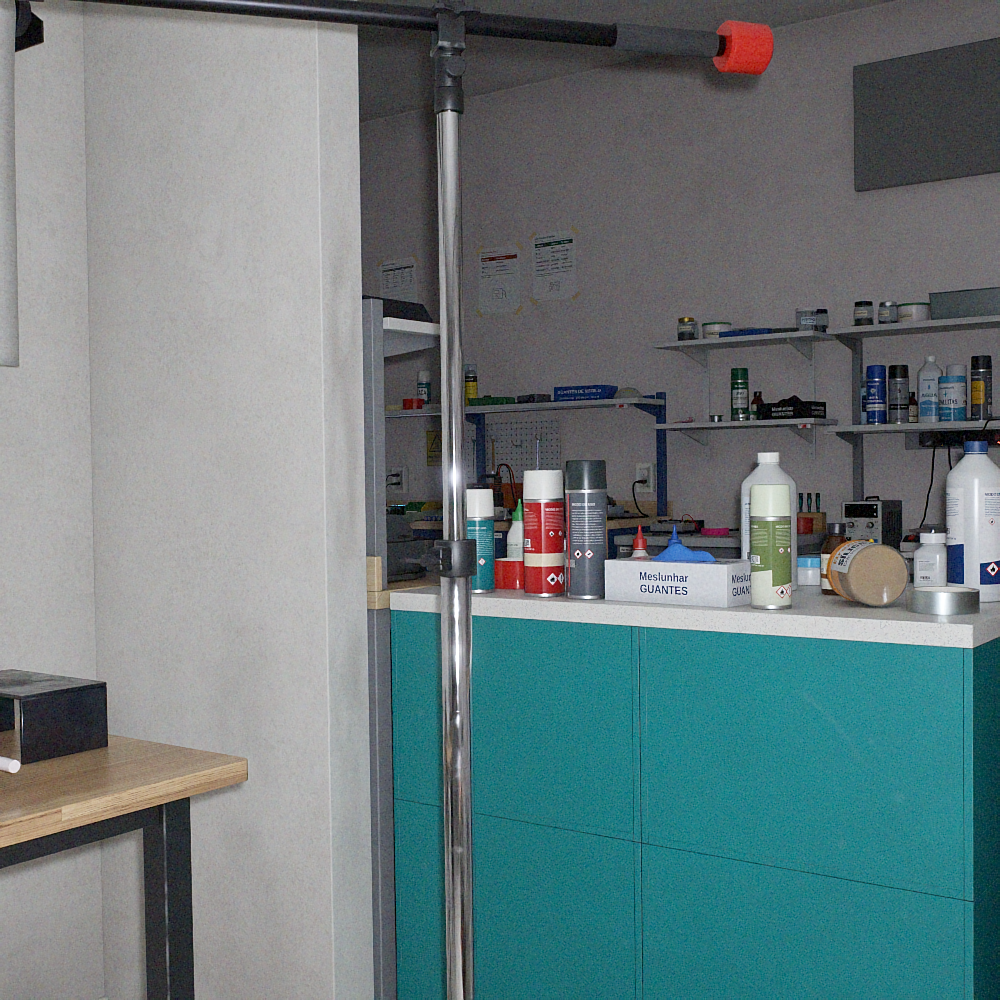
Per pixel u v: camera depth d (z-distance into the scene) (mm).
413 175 5724
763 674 1775
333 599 2088
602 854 1937
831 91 4582
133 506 2355
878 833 1685
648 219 5033
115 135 2357
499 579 2196
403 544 2371
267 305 2136
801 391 4682
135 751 1542
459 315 1433
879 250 4497
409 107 5665
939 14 4351
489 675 2053
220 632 2226
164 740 2322
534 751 2005
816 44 4610
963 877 1621
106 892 2435
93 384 2414
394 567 2351
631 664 1898
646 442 5067
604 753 1930
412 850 2158
